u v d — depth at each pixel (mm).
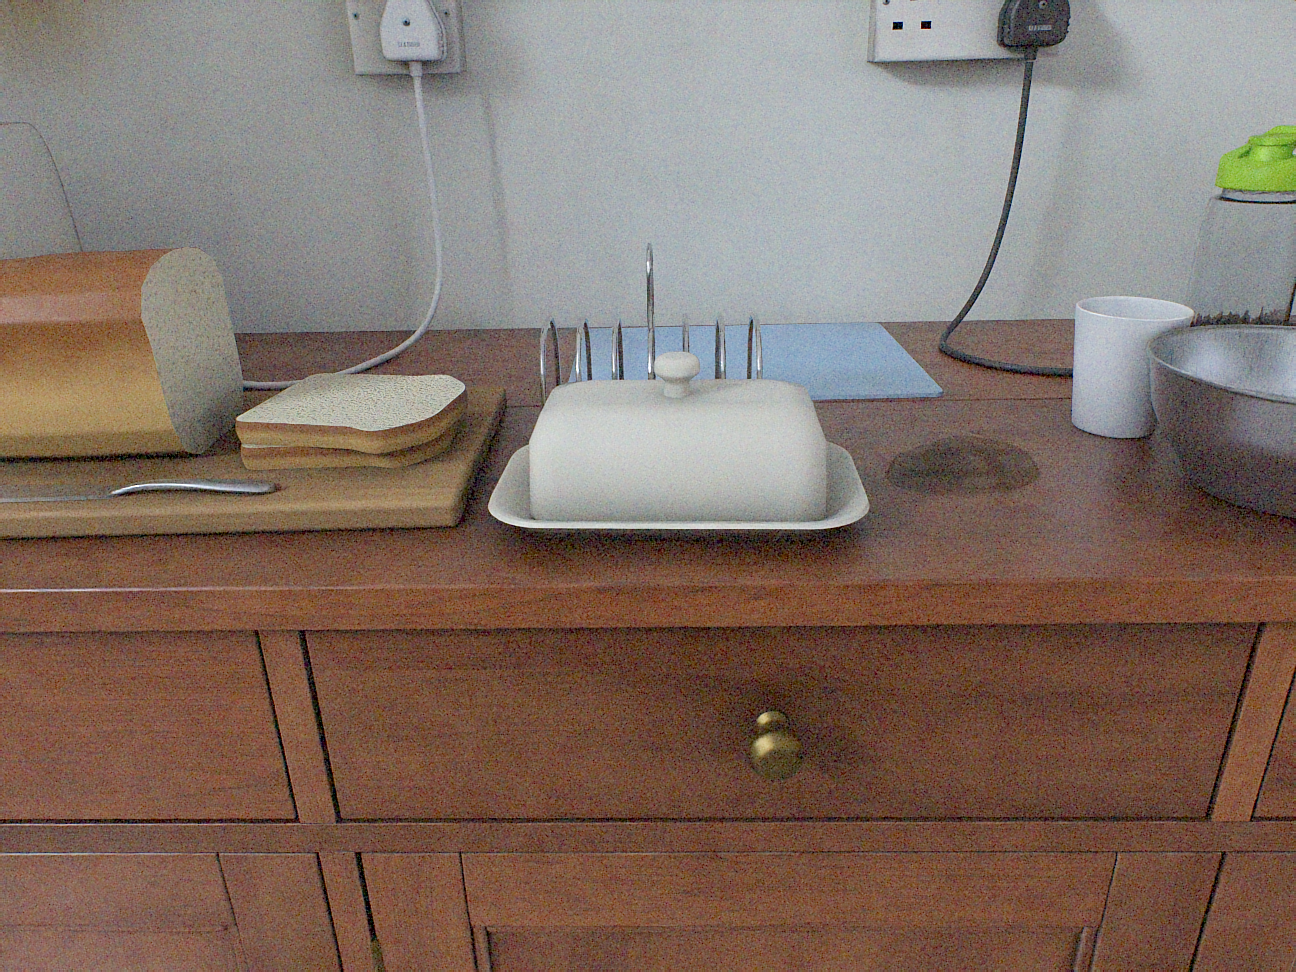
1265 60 779
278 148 824
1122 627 445
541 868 514
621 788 490
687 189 830
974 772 481
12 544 474
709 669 460
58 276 492
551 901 523
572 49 787
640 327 861
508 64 793
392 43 730
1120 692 460
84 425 508
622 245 850
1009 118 801
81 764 492
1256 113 795
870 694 463
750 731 474
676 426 446
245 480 490
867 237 843
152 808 503
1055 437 578
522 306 875
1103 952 529
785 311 871
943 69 787
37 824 508
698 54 787
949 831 496
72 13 785
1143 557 433
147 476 511
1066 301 862
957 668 456
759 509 453
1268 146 653
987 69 786
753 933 540
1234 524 463
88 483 503
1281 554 433
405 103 807
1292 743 470
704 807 494
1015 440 575
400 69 761
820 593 422
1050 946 539
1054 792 485
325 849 510
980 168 818
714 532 447
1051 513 479
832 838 499
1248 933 521
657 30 780
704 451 445
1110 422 570
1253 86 787
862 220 837
